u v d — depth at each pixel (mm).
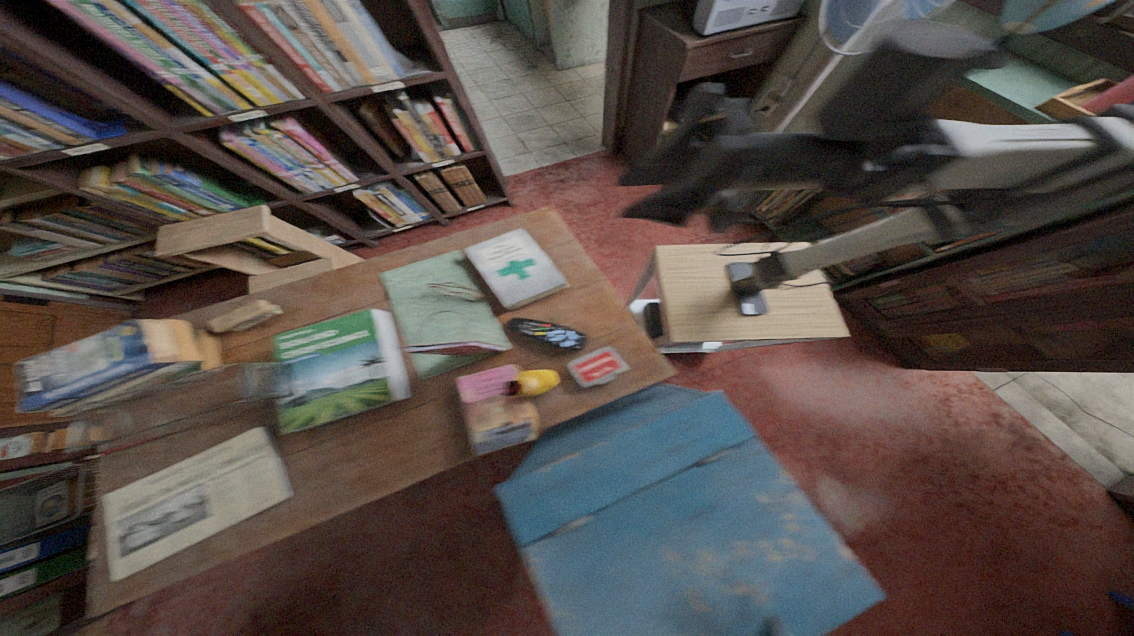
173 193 917
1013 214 275
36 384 424
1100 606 931
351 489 445
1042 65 723
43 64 588
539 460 403
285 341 501
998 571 966
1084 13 589
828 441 1125
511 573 957
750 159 210
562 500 330
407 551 979
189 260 1255
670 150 243
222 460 454
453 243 633
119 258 1135
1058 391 1207
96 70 657
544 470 342
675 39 1004
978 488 1063
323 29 697
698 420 366
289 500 439
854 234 391
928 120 176
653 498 331
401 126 981
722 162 189
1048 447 1120
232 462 453
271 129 863
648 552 311
